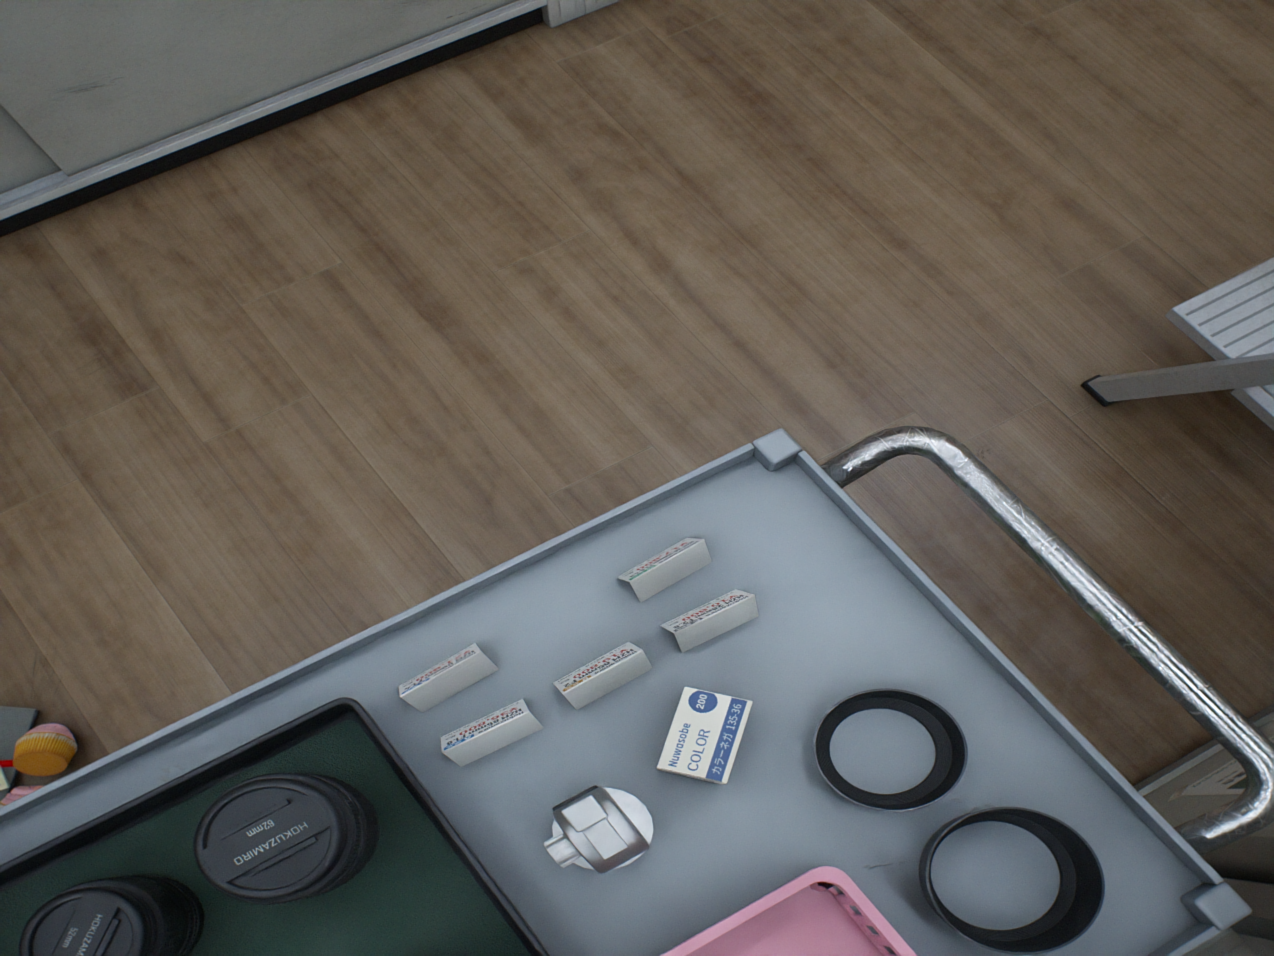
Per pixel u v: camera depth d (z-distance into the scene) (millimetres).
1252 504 1558
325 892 599
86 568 1516
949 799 673
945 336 1653
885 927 606
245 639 1481
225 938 638
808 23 1870
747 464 753
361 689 696
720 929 605
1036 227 1724
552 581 722
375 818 621
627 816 653
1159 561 1527
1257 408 1355
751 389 1620
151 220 1721
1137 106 1810
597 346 1644
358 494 1557
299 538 1533
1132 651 694
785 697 695
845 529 736
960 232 1720
